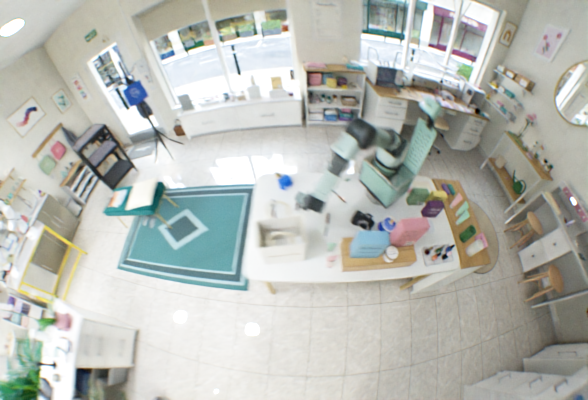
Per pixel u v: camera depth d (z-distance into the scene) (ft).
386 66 5.417
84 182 9.208
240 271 5.859
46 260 6.009
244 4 5.067
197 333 4.998
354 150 2.020
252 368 4.286
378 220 3.367
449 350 3.160
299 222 3.078
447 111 5.370
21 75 3.712
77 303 5.891
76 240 7.938
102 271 6.610
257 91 7.951
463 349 2.978
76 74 6.432
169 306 5.544
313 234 3.469
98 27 4.609
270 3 4.984
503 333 2.558
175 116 9.972
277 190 4.112
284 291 5.349
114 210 6.270
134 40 5.722
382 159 2.889
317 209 2.551
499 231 4.343
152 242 6.943
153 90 8.396
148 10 4.740
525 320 2.302
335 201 3.747
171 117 10.023
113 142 8.051
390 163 2.795
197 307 5.438
